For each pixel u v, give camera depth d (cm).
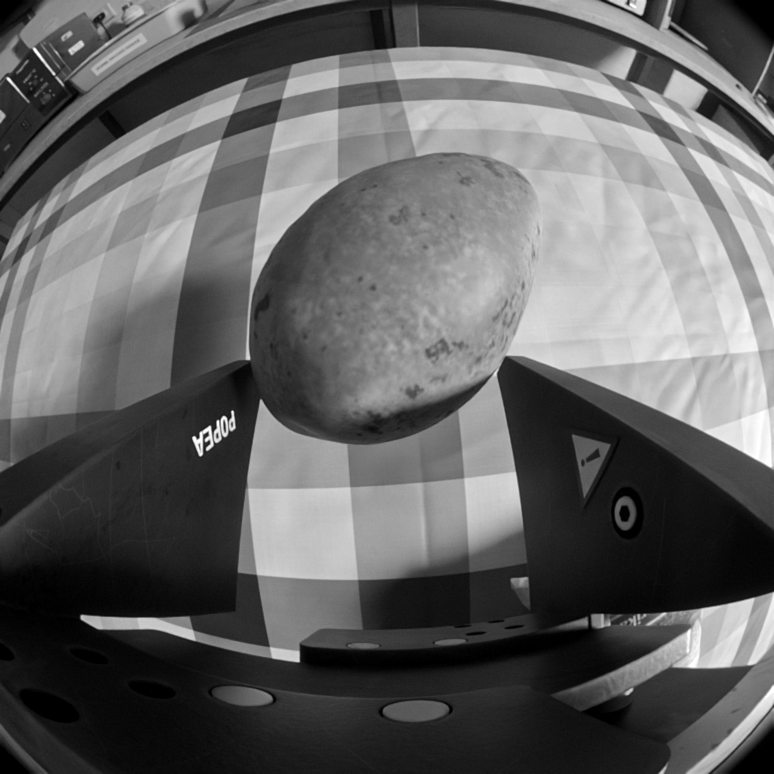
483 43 72.9
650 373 15.9
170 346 19.3
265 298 7.1
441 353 6.8
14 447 20.1
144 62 23.2
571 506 5.7
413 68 23.7
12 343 23.1
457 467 16.2
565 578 5.4
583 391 5.9
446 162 7.6
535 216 8.1
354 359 6.5
